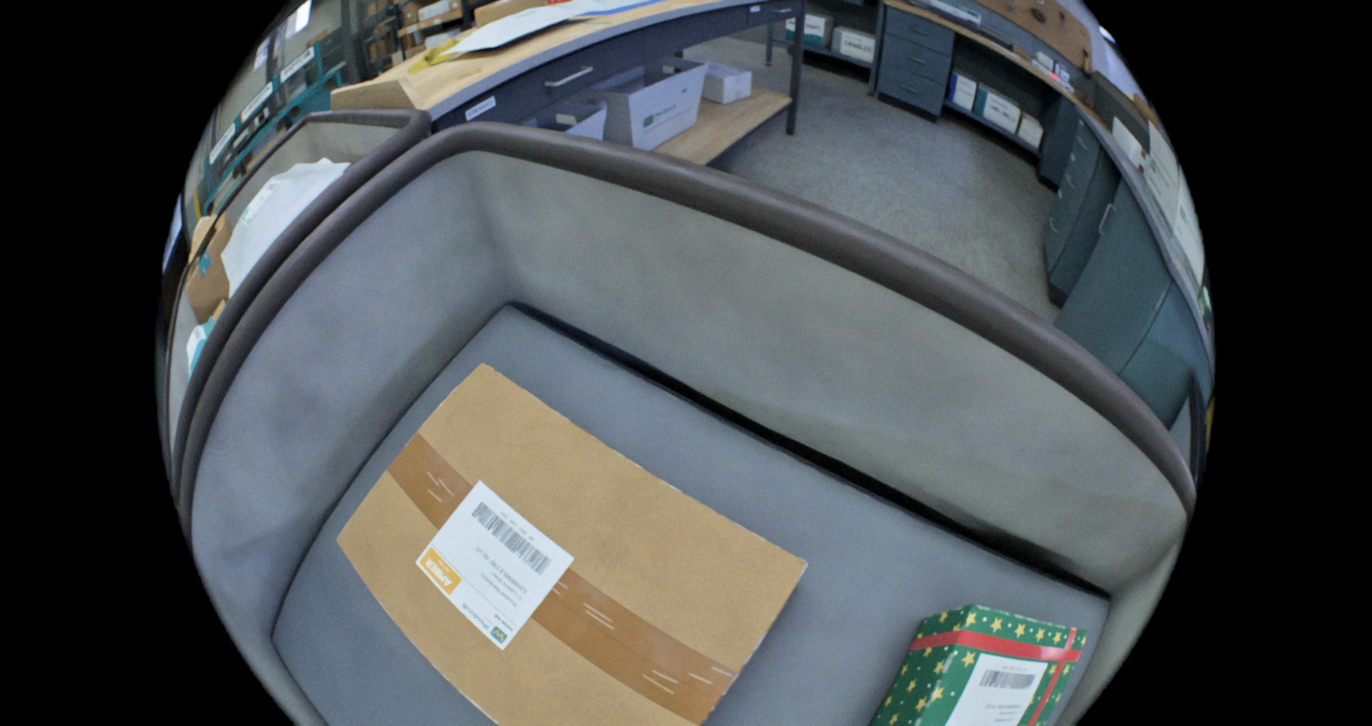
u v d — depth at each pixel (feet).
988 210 6.108
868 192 6.109
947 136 7.806
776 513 1.256
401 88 1.835
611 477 1.092
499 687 0.758
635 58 3.235
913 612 1.037
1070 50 4.486
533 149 1.064
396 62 8.891
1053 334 0.644
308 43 9.323
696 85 5.236
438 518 1.008
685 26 3.491
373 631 0.956
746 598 0.913
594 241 1.280
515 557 0.962
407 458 1.106
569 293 1.583
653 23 2.975
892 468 1.270
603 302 1.508
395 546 0.948
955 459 1.065
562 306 1.676
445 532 0.987
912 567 1.122
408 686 0.862
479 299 1.690
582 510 1.040
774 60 10.067
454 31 7.216
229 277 1.039
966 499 1.138
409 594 0.874
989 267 5.225
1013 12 5.185
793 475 1.324
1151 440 0.496
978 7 5.981
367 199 1.014
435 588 0.894
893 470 1.274
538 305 1.769
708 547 0.988
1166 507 0.478
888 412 1.107
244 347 0.730
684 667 0.818
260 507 0.882
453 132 1.158
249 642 0.457
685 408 1.467
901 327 0.885
